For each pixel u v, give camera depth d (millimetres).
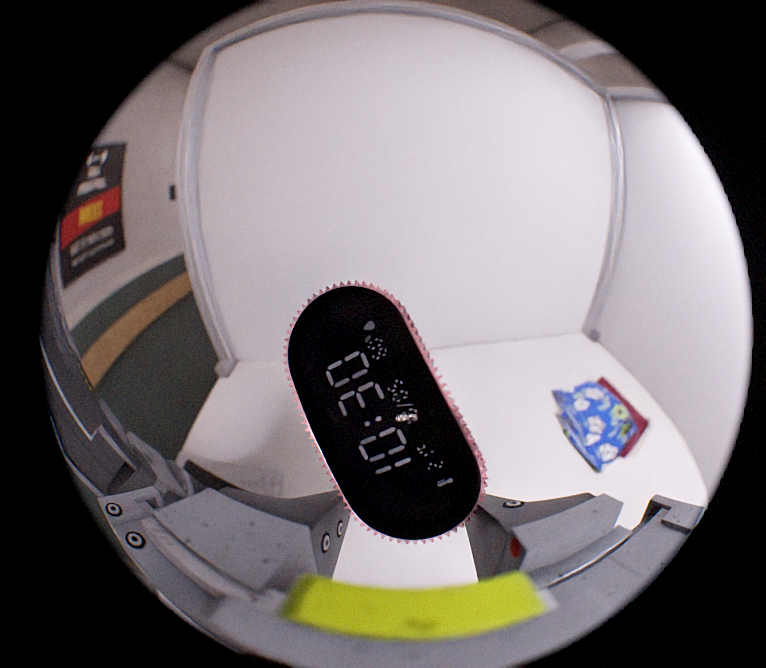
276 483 202
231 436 260
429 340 455
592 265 405
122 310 488
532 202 324
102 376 314
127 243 458
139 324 617
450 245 359
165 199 679
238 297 351
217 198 251
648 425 202
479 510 61
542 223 347
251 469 211
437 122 244
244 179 248
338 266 355
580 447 223
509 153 274
